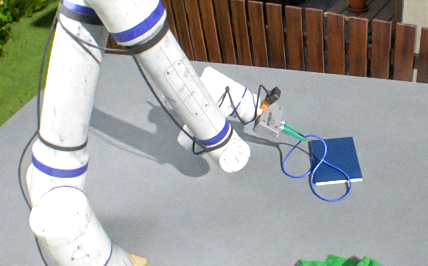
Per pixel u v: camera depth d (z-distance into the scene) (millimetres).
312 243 1107
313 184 1299
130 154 1430
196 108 975
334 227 1152
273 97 1225
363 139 1475
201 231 1143
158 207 1218
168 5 2431
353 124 1550
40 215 802
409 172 1326
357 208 1209
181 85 921
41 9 5458
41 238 768
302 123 1565
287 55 3822
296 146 1366
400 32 1845
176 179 1324
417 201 1220
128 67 1984
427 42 1809
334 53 2069
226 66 1948
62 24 813
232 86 1220
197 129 1019
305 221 1174
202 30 2421
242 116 1238
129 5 746
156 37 827
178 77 907
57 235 768
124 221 1165
